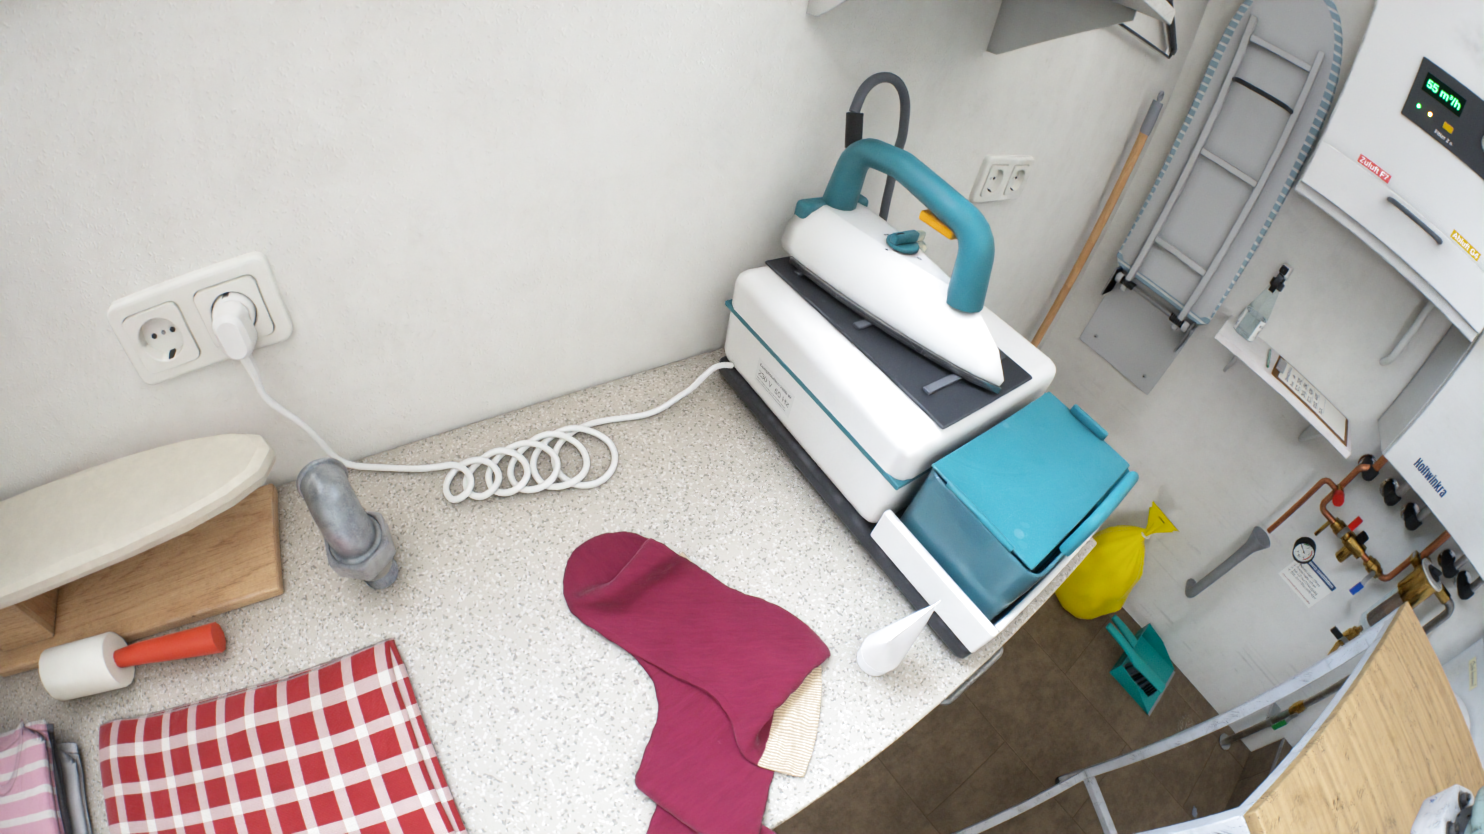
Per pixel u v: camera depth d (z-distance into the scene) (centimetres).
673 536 46.3
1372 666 31.0
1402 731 24.0
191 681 24.3
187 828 15.7
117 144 17.1
